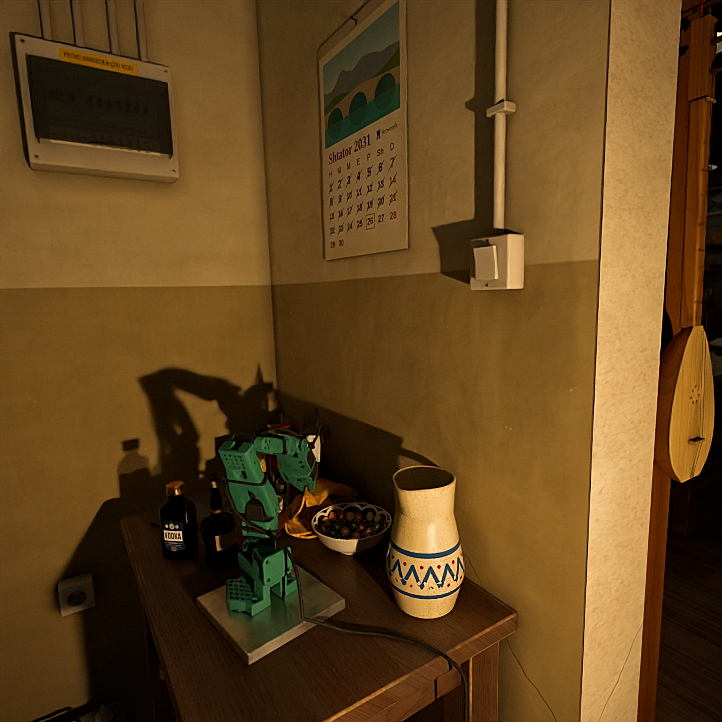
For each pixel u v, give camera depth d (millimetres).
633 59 547
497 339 691
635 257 592
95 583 1213
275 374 1419
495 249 632
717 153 6171
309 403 1248
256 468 715
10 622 1121
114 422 1198
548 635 668
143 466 1246
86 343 1146
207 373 1311
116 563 1235
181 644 660
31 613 1143
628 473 639
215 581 803
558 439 622
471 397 746
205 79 1228
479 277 661
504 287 633
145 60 1122
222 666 619
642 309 614
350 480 1103
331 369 1126
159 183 1196
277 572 704
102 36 1098
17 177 1041
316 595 732
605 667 661
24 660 1145
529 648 699
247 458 693
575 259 576
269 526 756
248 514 764
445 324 779
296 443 844
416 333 844
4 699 1130
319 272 1128
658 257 622
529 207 623
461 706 719
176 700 569
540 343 630
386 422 953
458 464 787
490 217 678
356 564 843
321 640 660
